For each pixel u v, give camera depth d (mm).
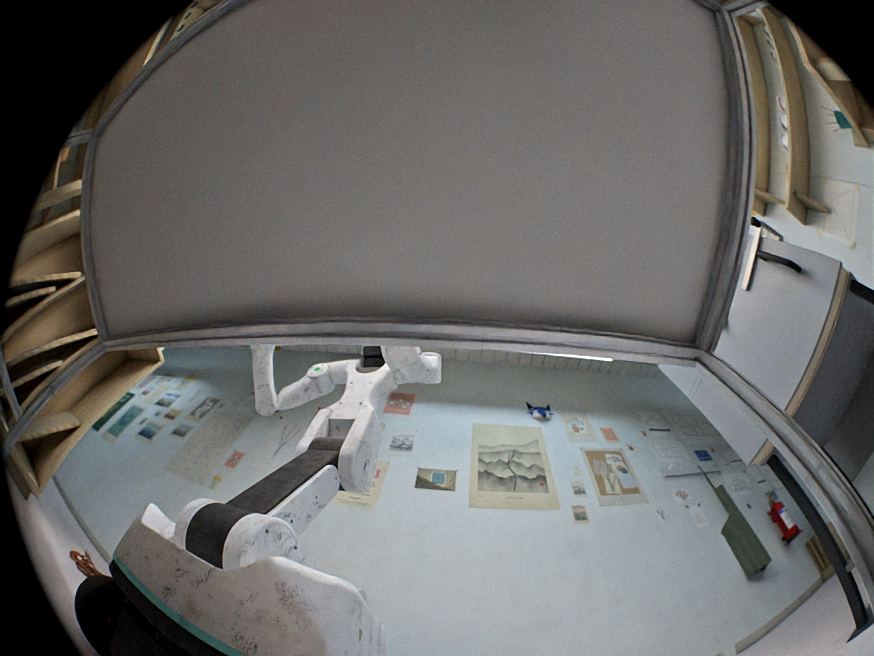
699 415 2734
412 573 1234
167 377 2332
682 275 369
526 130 272
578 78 219
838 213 357
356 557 1256
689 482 1859
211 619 140
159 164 194
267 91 192
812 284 318
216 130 205
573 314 414
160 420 1713
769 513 1465
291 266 363
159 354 744
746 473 1909
